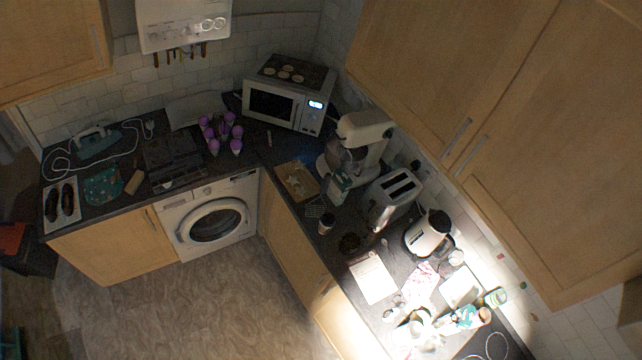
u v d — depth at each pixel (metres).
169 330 1.504
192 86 1.511
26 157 1.938
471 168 0.778
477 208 0.798
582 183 0.490
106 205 1.042
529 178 0.621
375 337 0.977
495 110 0.655
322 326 1.552
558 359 0.824
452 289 1.121
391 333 0.974
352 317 1.154
